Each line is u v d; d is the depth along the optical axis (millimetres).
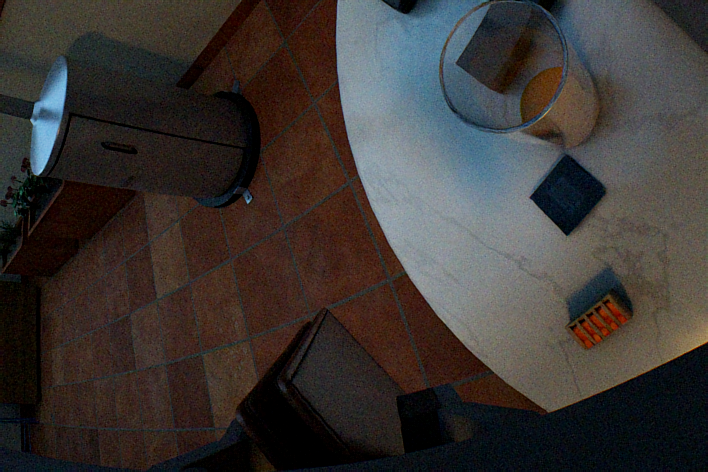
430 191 283
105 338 2120
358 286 973
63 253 2885
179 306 1640
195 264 1645
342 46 416
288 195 1328
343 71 405
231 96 1725
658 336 109
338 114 1247
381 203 320
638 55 168
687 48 140
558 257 180
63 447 2135
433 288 250
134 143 1344
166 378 1531
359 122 369
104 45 1862
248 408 70
